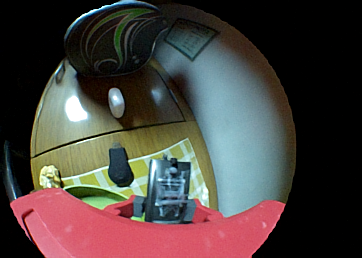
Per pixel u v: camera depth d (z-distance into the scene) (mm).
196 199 74
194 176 200
